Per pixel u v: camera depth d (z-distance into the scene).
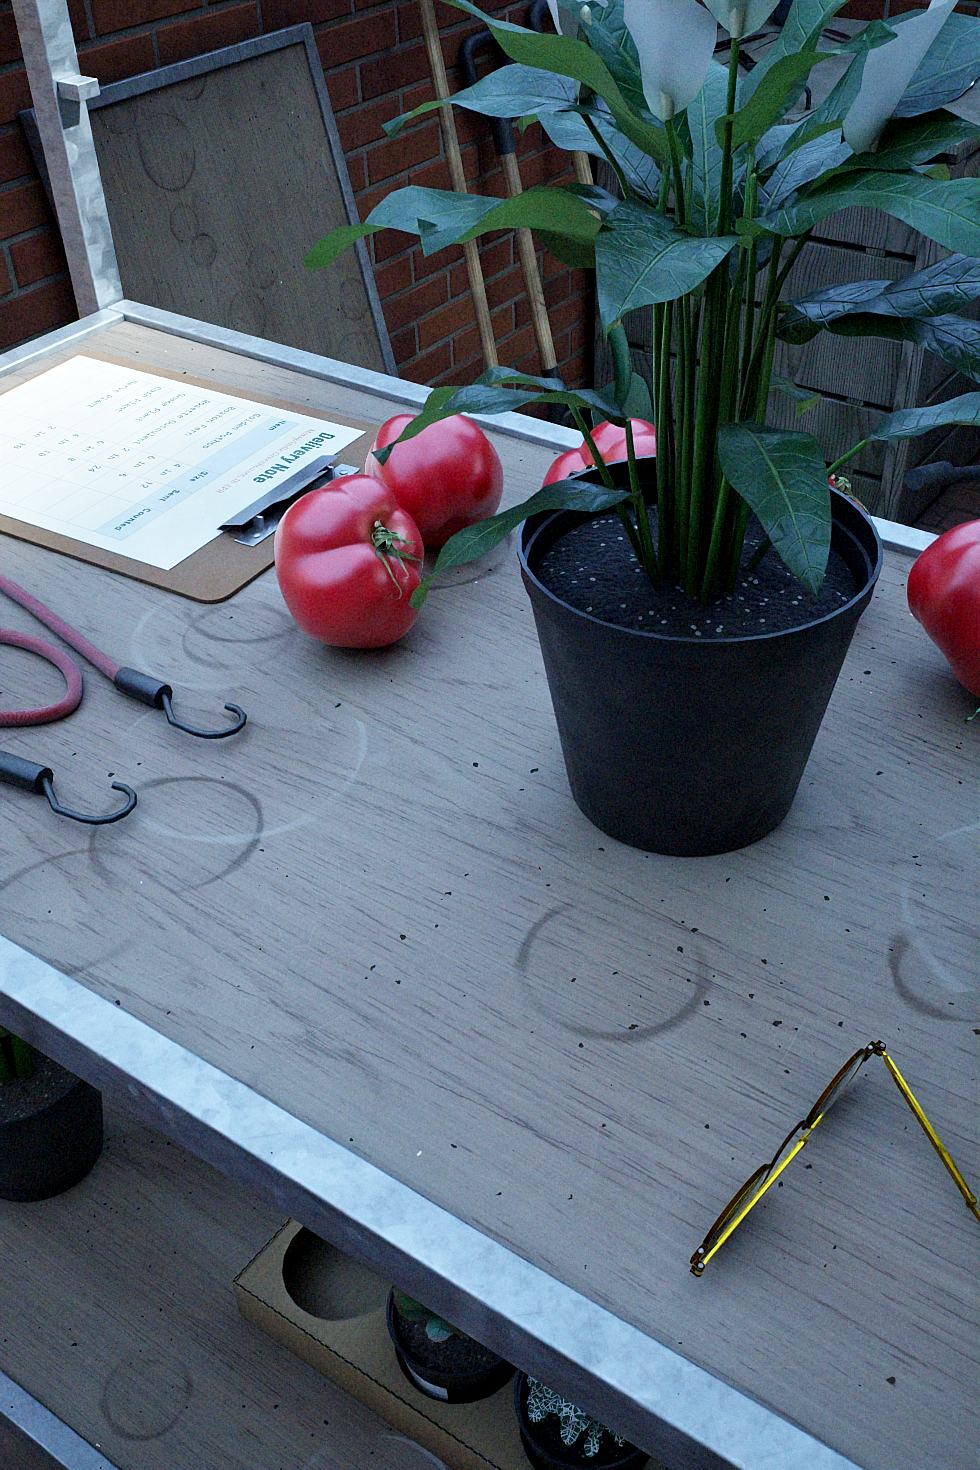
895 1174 0.518
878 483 3.023
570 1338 0.466
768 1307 0.479
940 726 0.718
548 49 0.464
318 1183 0.514
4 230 1.920
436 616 0.806
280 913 0.628
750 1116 0.539
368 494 0.749
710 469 0.575
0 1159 1.149
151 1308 1.131
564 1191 0.516
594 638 0.567
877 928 0.612
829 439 3.035
